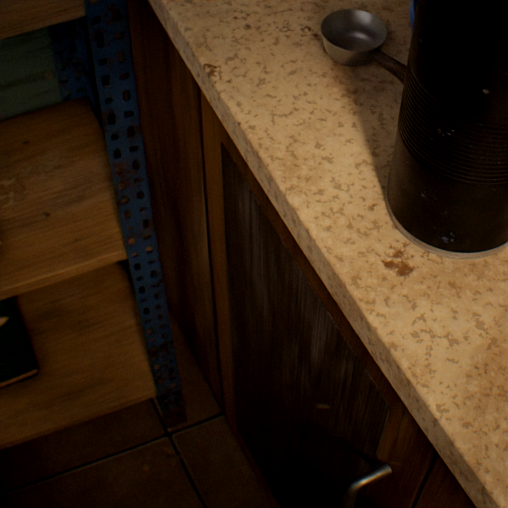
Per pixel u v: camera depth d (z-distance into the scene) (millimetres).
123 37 768
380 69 682
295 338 708
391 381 499
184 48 708
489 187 496
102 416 1279
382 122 635
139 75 1011
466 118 465
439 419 452
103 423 1269
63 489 1167
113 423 1271
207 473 1223
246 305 832
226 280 885
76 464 1204
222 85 653
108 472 1202
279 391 822
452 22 435
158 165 1061
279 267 687
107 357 1221
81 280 1326
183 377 1356
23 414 1124
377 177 592
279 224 657
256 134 616
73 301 1292
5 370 1125
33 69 1086
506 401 461
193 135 845
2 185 1009
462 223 518
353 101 651
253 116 630
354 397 614
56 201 999
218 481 1214
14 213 977
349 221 560
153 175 1115
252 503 1190
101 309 1287
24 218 973
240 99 643
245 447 1124
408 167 520
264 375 859
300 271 640
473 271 534
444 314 507
